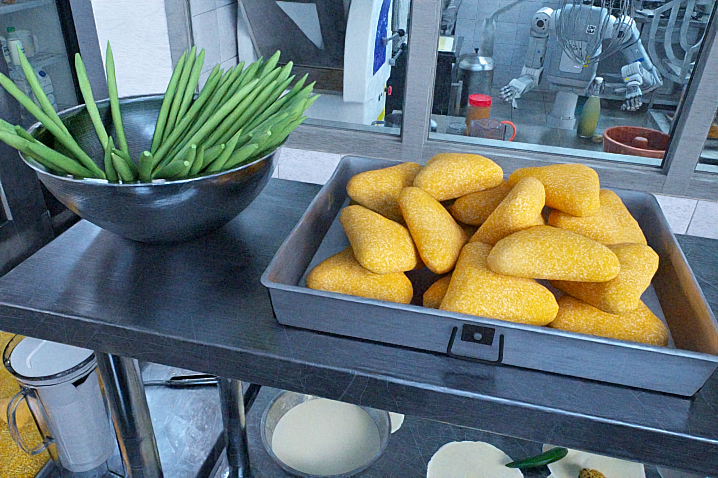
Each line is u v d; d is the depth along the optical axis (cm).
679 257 47.5
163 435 91.9
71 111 57.0
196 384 100.9
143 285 48.6
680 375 38.5
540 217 51.7
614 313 40.5
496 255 40.9
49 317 45.6
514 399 39.1
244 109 57.3
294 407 93.4
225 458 90.3
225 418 77.9
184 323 44.6
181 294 47.7
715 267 54.5
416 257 46.7
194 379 101.1
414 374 40.7
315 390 42.7
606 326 42.5
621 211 50.9
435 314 39.7
